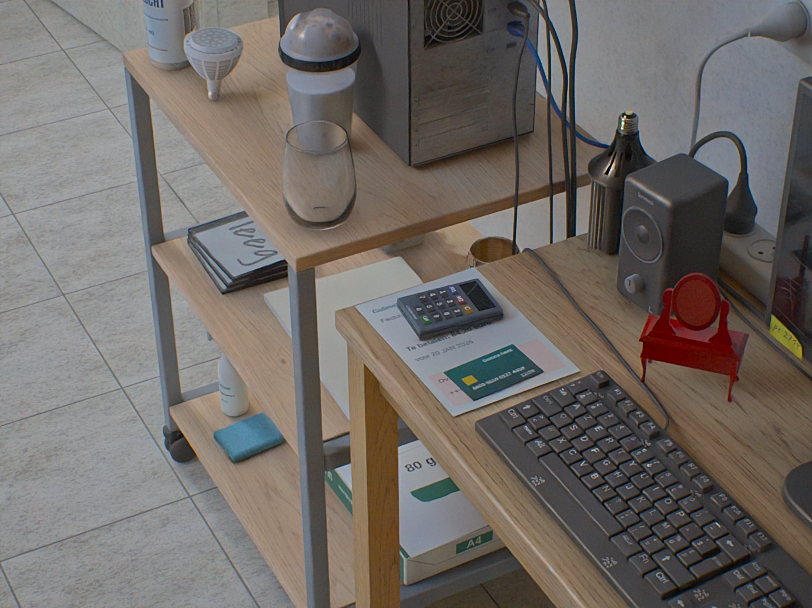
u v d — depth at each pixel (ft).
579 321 5.896
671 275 5.771
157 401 9.349
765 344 5.782
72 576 8.270
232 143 6.953
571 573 4.913
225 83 7.363
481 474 5.260
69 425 9.190
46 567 8.321
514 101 6.500
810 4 5.917
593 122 7.539
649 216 5.697
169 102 7.232
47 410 9.294
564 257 6.212
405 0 6.333
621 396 5.417
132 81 7.608
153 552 8.399
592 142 6.807
